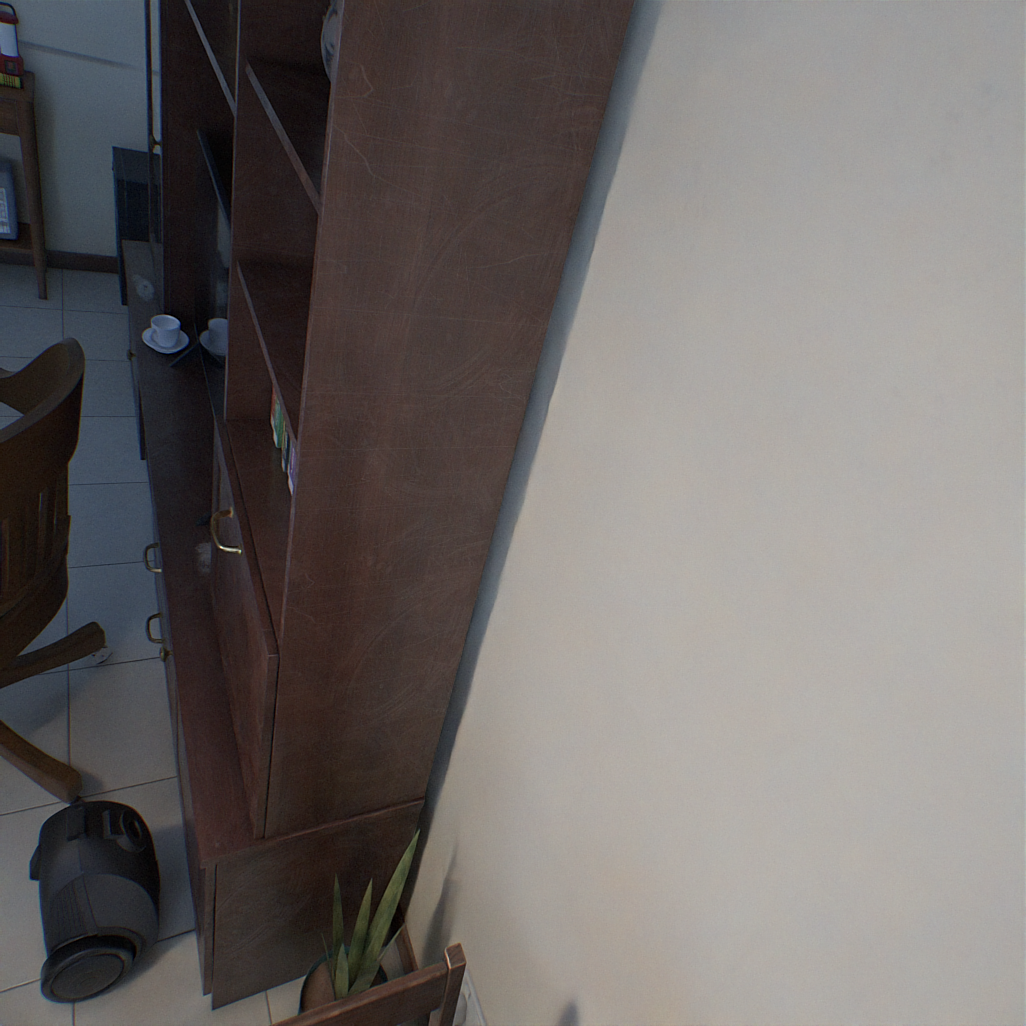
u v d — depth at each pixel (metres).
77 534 2.576
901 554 0.656
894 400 0.653
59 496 1.755
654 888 0.993
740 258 0.799
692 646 0.901
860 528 0.690
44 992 1.567
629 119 0.946
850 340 0.688
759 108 0.764
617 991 1.083
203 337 2.314
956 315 0.601
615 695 1.046
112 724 2.128
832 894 0.740
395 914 1.930
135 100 3.506
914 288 0.631
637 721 1.005
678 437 0.902
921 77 0.614
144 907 1.619
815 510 0.733
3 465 1.364
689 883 0.930
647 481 0.958
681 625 0.917
